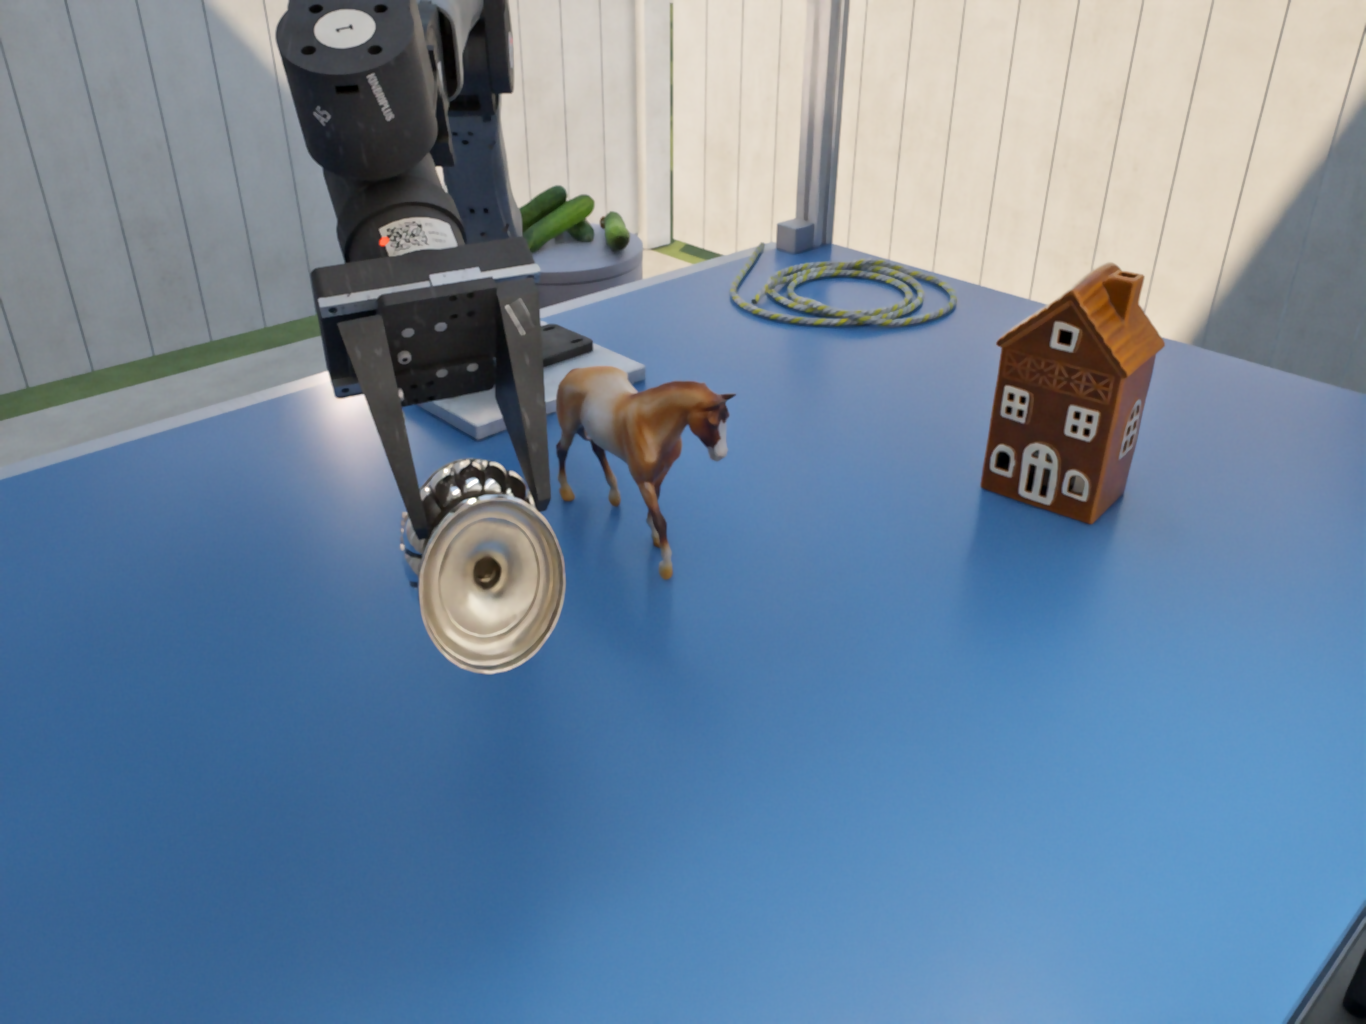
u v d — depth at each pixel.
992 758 0.670
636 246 2.095
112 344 2.887
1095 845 0.611
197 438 1.037
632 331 1.275
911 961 0.547
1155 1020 0.519
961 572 0.845
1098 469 0.881
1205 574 0.844
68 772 0.658
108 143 2.706
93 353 2.863
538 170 3.576
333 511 0.922
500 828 0.621
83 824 0.622
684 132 3.683
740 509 0.926
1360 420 1.077
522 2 3.316
